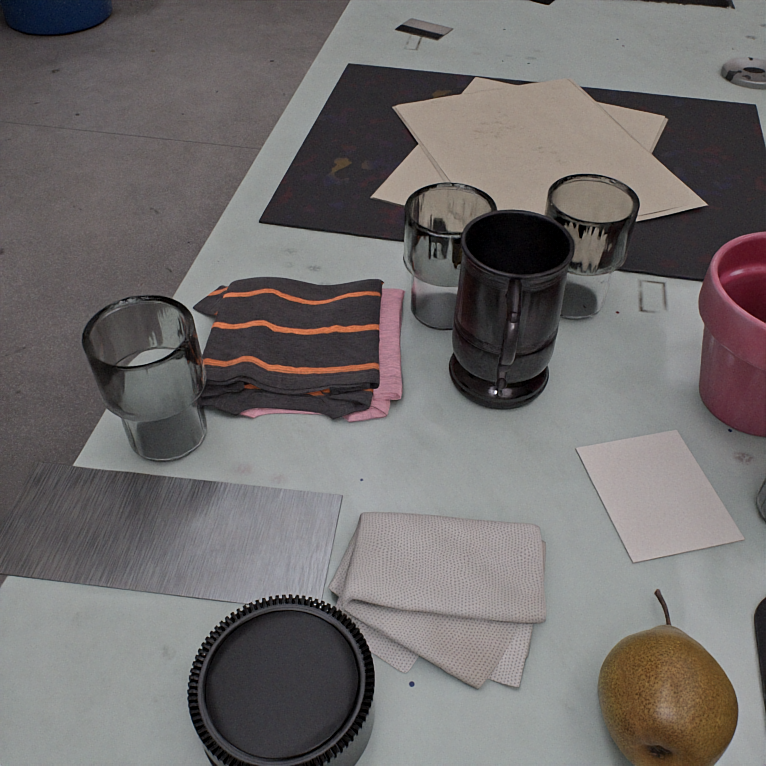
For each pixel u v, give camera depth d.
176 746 0.489
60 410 1.890
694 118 1.032
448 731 0.496
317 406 0.681
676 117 1.033
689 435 0.664
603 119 1.018
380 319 0.739
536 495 0.621
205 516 0.605
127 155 2.694
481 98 1.056
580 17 1.267
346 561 0.570
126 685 0.516
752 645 0.536
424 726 0.498
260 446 0.655
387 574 0.547
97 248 2.332
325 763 0.439
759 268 0.668
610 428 0.669
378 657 0.530
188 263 2.284
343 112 1.039
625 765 0.482
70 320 2.112
